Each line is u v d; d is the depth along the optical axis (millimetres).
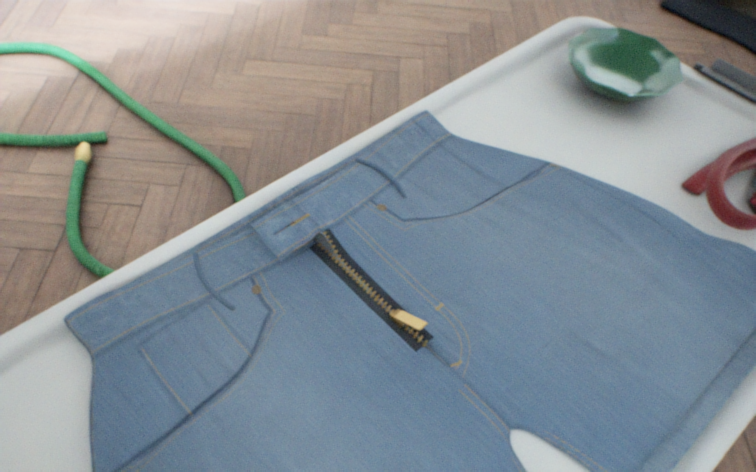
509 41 837
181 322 356
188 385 337
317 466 293
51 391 337
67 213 596
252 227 389
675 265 400
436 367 352
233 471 289
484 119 496
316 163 449
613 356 360
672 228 421
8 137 654
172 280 373
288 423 313
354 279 384
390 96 752
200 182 649
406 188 434
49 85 729
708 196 445
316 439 308
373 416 330
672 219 428
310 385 336
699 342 372
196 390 335
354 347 357
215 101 729
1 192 625
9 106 703
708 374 357
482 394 344
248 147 684
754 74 822
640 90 522
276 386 333
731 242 422
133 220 612
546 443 335
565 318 373
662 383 353
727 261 406
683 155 483
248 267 385
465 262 396
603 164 471
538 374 354
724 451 334
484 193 438
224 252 389
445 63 799
